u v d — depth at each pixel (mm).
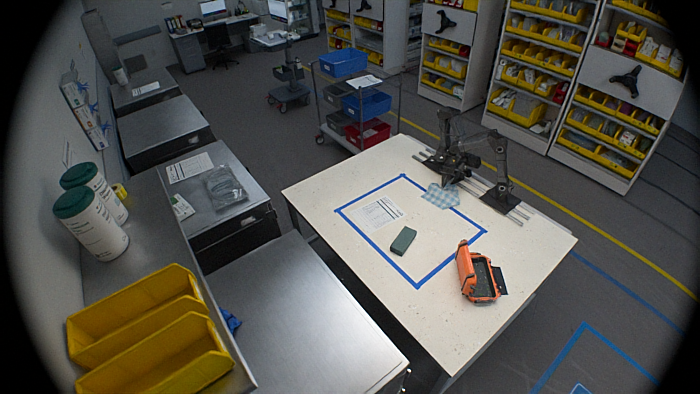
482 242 1665
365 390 986
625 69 2395
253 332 1145
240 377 577
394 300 1443
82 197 689
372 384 999
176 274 677
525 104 3477
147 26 5518
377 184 2050
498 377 1850
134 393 540
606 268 2363
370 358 1062
